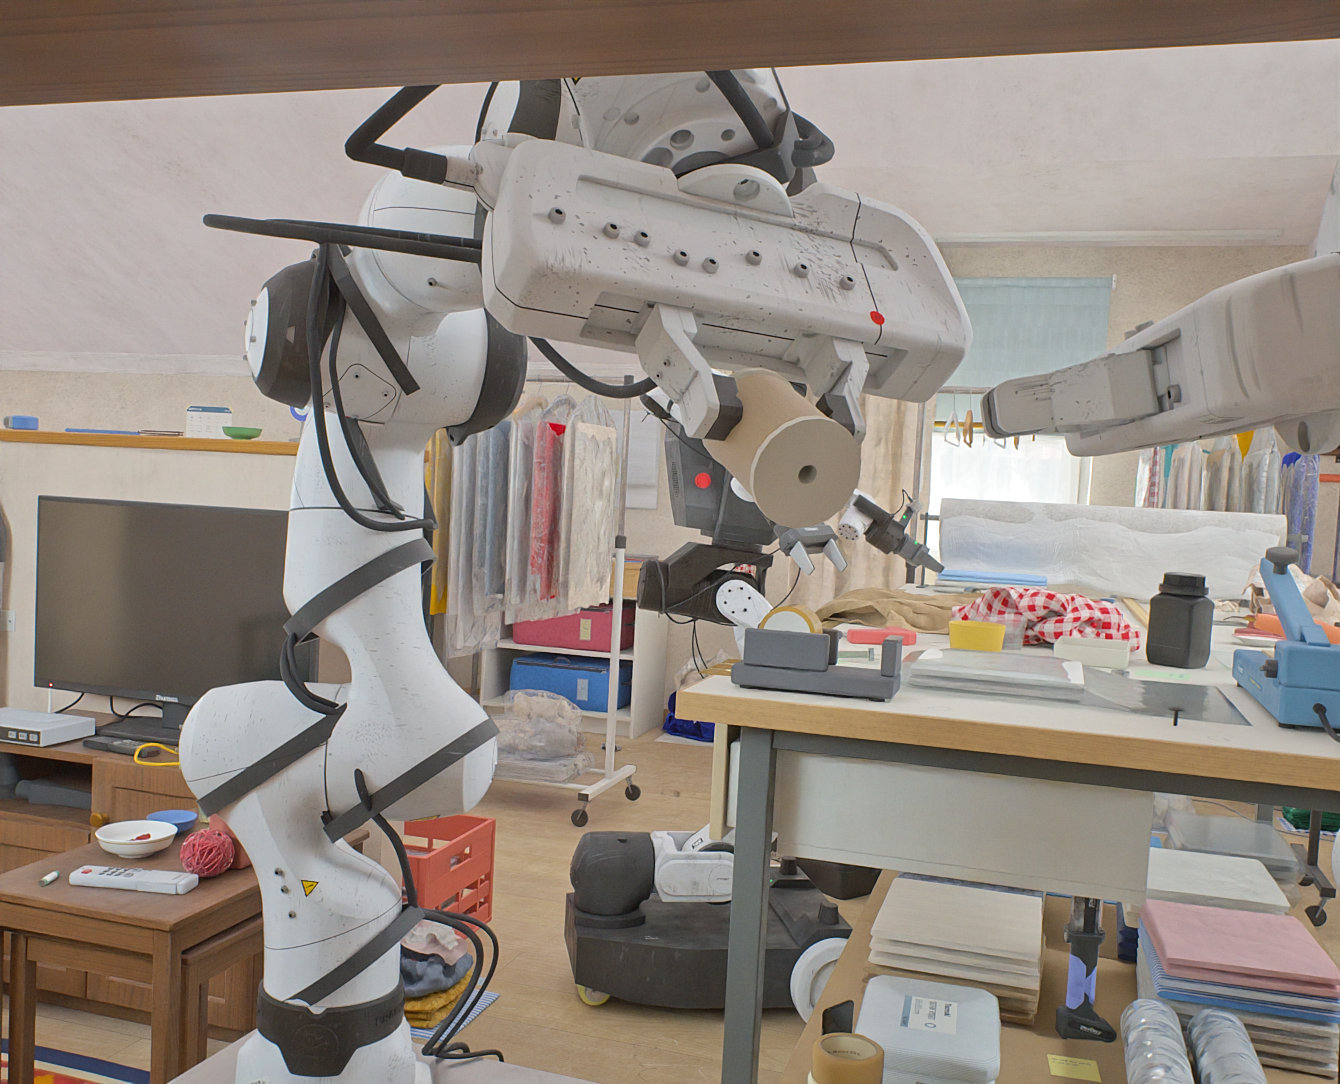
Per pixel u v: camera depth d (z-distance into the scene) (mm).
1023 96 3993
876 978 2171
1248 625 2591
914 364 509
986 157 4290
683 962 2705
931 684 1637
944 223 5267
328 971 1004
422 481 1067
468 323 981
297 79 211
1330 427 419
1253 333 343
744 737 1561
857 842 1569
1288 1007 2065
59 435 2985
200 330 6574
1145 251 5504
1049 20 168
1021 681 1605
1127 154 4159
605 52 190
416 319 935
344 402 962
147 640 2746
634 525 6268
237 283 6028
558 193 456
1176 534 3413
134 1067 2389
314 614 1007
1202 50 3695
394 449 1025
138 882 1818
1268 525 3351
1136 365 417
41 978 2579
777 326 487
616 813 4468
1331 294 342
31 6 183
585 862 2824
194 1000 1784
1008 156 4267
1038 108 4031
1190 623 1989
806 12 170
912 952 2228
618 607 4409
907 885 2504
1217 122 3955
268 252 5705
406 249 683
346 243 686
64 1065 2382
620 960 2728
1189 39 172
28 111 4992
